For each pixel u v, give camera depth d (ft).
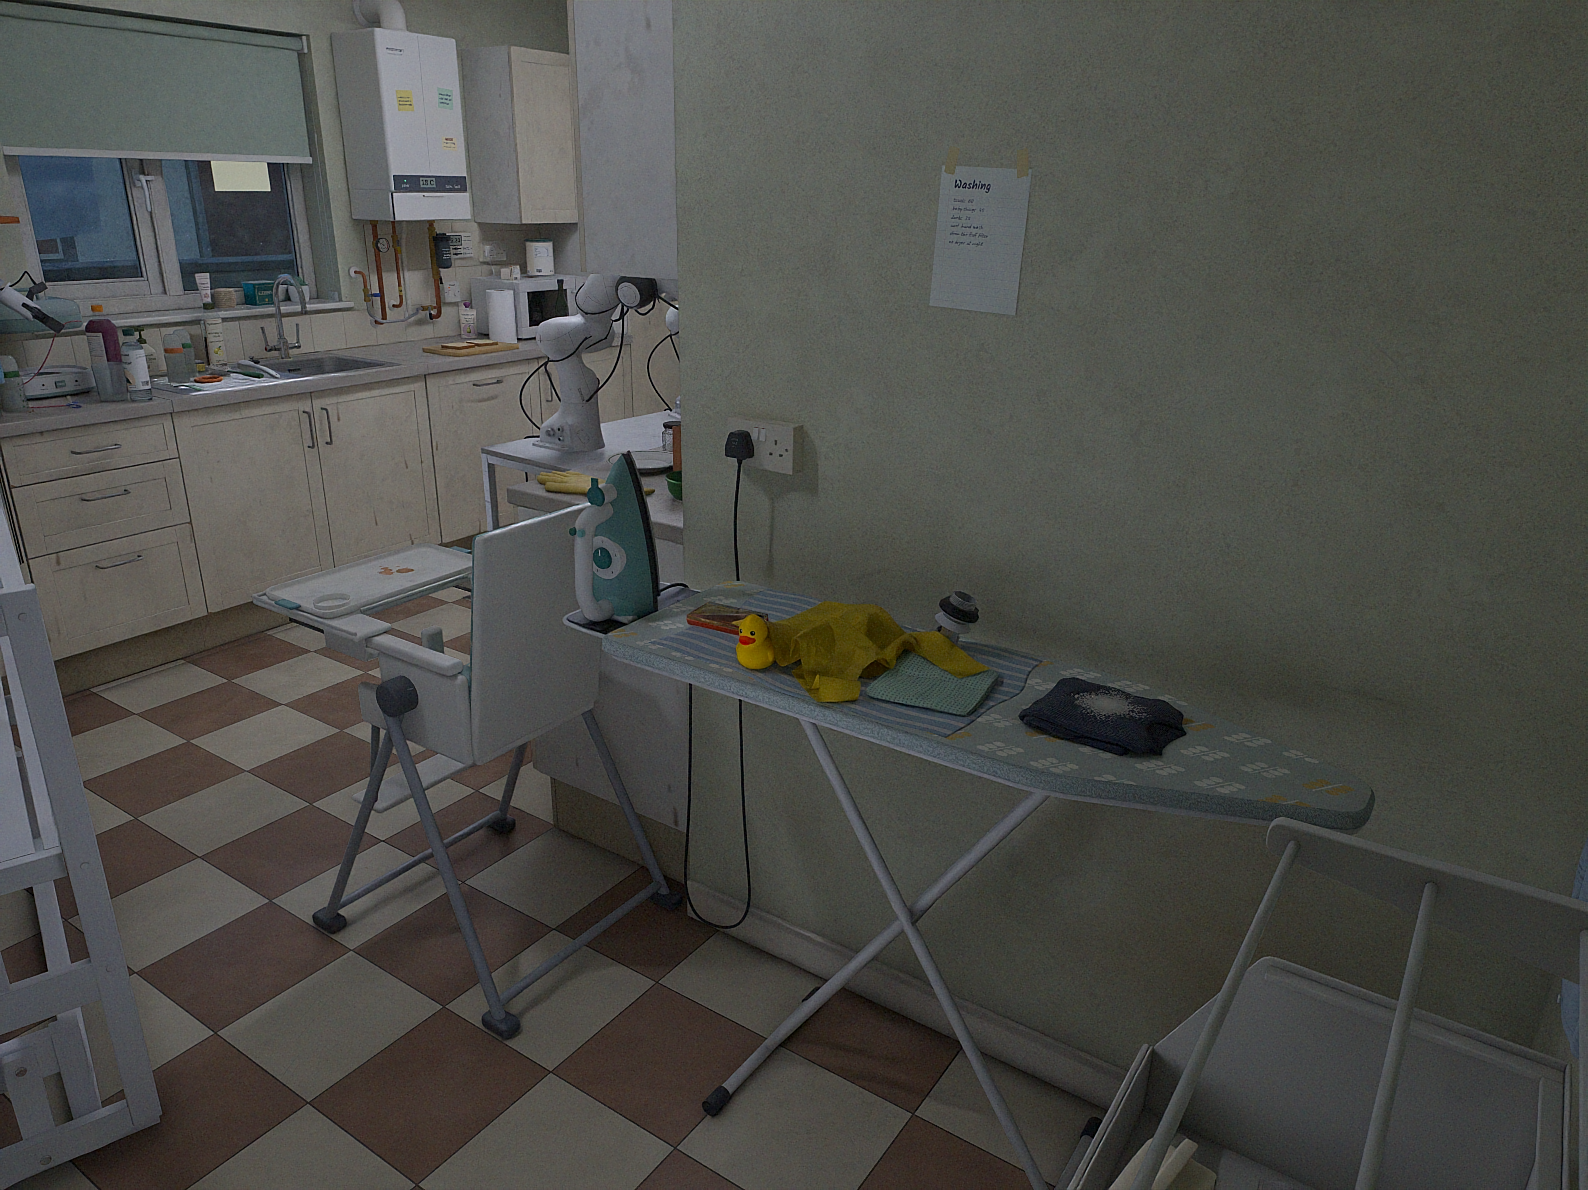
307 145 14.450
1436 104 4.334
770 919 7.754
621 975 7.626
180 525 11.988
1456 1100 3.554
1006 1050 6.874
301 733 10.884
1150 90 4.902
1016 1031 6.786
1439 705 4.945
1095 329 5.340
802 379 6.378
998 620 6.097
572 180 16.713
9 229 11.725
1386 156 4.475
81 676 11.662
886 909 7.173
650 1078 6.751
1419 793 5.100
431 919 8.172
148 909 8.232
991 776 4.736
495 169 16.073
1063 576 5.802
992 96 5.303
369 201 14.650
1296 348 4.863
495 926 8.107
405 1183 6.016
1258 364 4.970
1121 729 4.760
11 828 5.790
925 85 5.474
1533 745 4.778
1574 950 1.437
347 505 13.686
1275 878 1.516
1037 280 5.433
